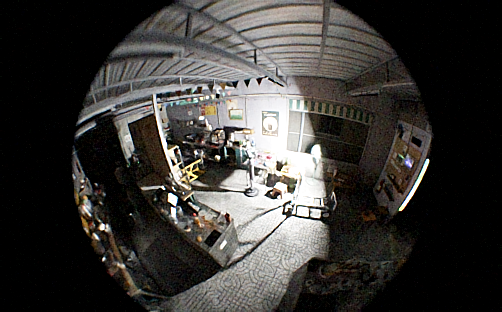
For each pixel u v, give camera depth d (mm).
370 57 554
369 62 686
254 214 2555
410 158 1104
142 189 1910
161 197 1559
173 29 387
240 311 839
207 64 1425
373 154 2384
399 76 488
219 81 2985
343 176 2942
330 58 1055
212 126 4437
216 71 1912
